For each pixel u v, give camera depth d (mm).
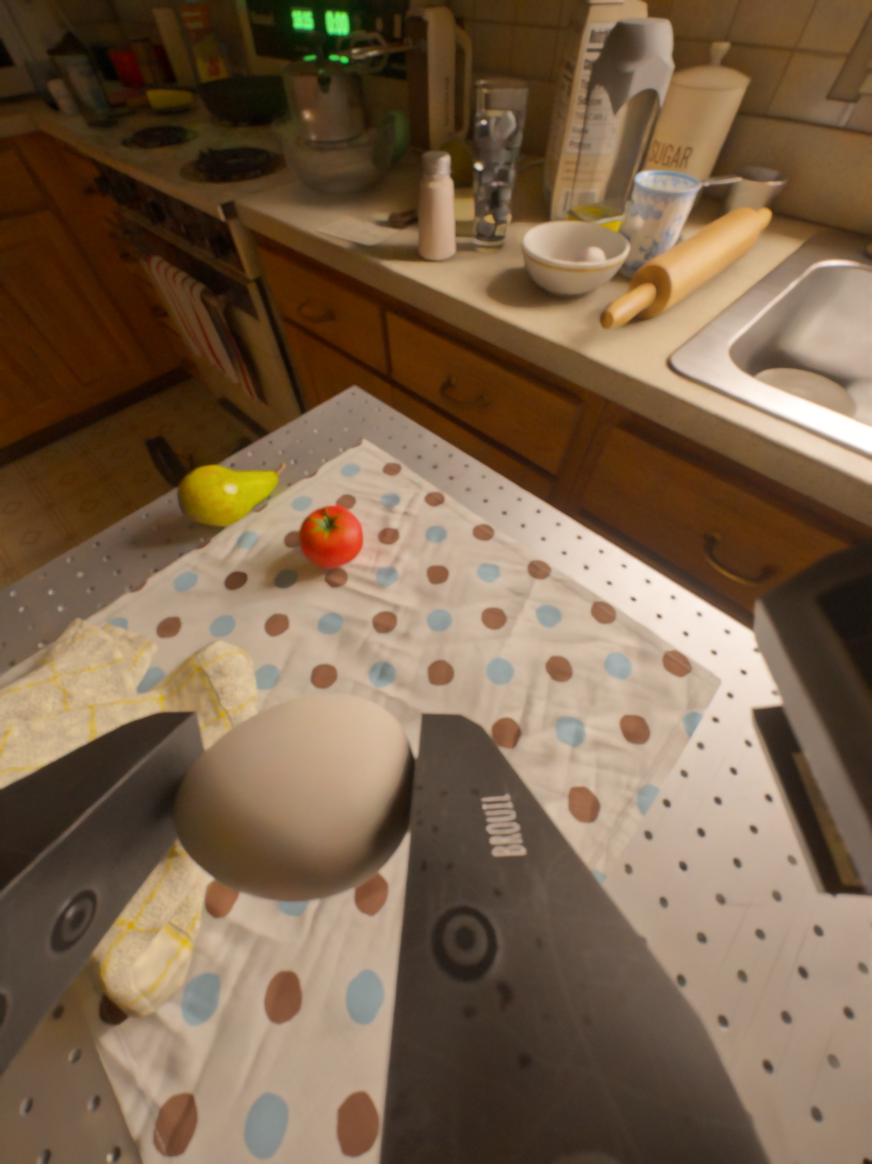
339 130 898
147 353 1786
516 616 341
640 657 321
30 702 262
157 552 384
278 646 331
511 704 303
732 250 515
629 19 444
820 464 372
